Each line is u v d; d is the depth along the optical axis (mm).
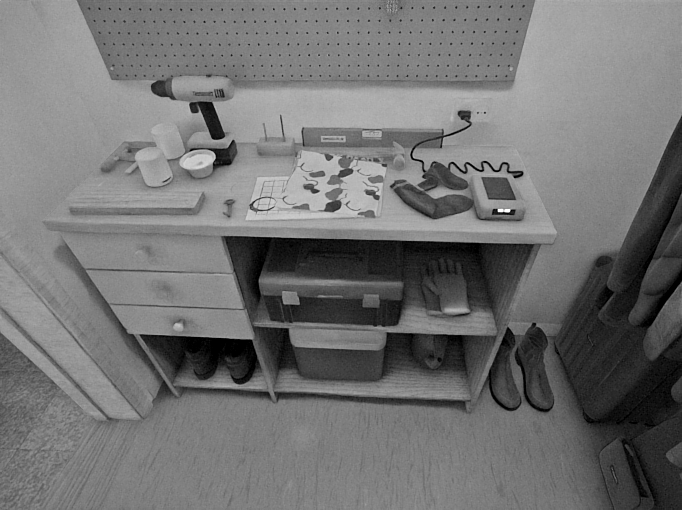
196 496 1301
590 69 999
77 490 1321
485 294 1256
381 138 1122
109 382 1299
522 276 980
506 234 856
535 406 1478
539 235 852
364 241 1179
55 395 1575
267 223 893
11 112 929
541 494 1287
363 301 1088
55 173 1053
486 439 1417
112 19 971
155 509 1277
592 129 1103
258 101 1109
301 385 1478
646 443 1191
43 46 1013
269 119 1143
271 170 1060
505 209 855
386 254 1133
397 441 1419
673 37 945
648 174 1186
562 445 1397
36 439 1451
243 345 1581
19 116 949
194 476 1345
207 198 970
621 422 1389
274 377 1477
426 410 1501
